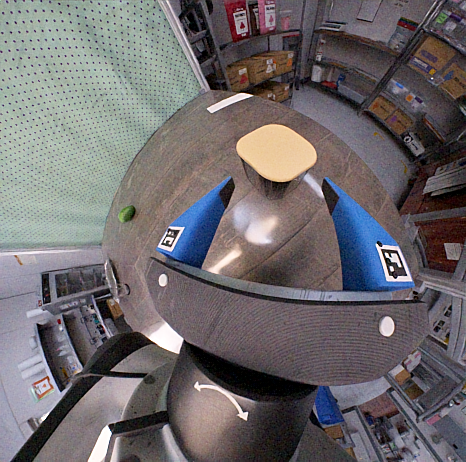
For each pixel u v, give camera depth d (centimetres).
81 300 63.2
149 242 28.3
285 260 18.5
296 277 17.8
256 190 20.0
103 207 40.1
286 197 18.5
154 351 6.3
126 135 24.6
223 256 21.6
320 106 65.0
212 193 8.9
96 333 63.0
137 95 13.4
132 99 13.6
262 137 11.5
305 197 17.4
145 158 32.7
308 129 15.9
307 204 17.4
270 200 19.4
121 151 29.3
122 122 18.7
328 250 16.0
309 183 17.1
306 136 16.3
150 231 28.1
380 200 11.0
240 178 20.9
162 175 27.6
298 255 17.9
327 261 16.0
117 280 40.4
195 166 24.0
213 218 8.7
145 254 29.0
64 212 19.0
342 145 13.4
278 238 19.0
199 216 7.4
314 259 16.9
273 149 11.1
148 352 5.7
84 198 26.1
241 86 43.7
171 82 16.0
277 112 17.9
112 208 42.9
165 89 17.8
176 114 29.8
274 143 11.0
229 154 21.6
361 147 54.9
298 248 17.9
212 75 35.1
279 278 18.7
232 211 21.3
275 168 11.2
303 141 9.8
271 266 19.2
